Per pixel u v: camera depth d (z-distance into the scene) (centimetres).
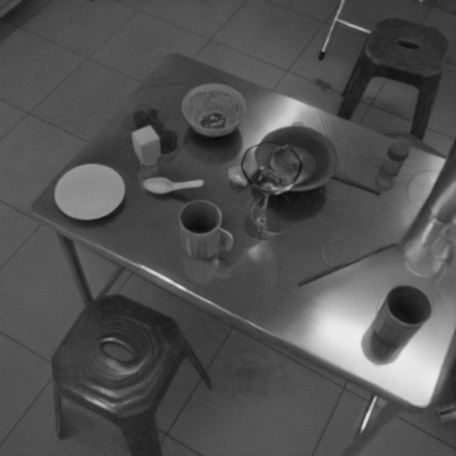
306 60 266.0
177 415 177.1
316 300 116.4
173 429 174.8
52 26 273.4
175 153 136.0
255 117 143.1
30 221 213.7
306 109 145.1
